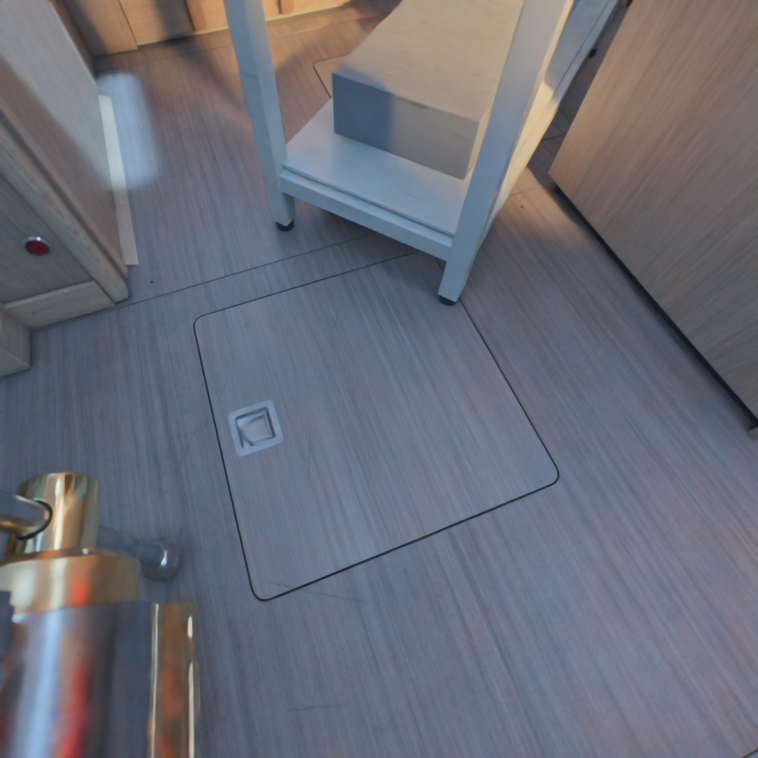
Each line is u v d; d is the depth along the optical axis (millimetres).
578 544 582
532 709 503
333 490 620
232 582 567
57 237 626
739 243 580
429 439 652
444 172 698
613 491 613
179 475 632
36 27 758
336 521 600
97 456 647
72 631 276
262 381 700
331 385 695
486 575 567
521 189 896
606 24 1044
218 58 1137
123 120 1021
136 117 1026
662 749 487
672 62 592
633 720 498
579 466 630
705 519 595
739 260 586
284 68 1112
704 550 578
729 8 517
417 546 584
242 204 886
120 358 724
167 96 1063
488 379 696
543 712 502
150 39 1150
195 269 809
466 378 698
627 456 636
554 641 532
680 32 573
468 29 711
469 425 661
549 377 696
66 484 359
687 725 497
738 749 487
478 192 541
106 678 279
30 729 244
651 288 726
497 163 497
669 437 648
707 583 560
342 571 589
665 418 662
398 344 728
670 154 630
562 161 826
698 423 658
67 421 674
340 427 663
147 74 1106
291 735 495
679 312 691
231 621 547
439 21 724
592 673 518
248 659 528
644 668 520
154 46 1165
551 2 361
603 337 729
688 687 512
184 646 374
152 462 642
